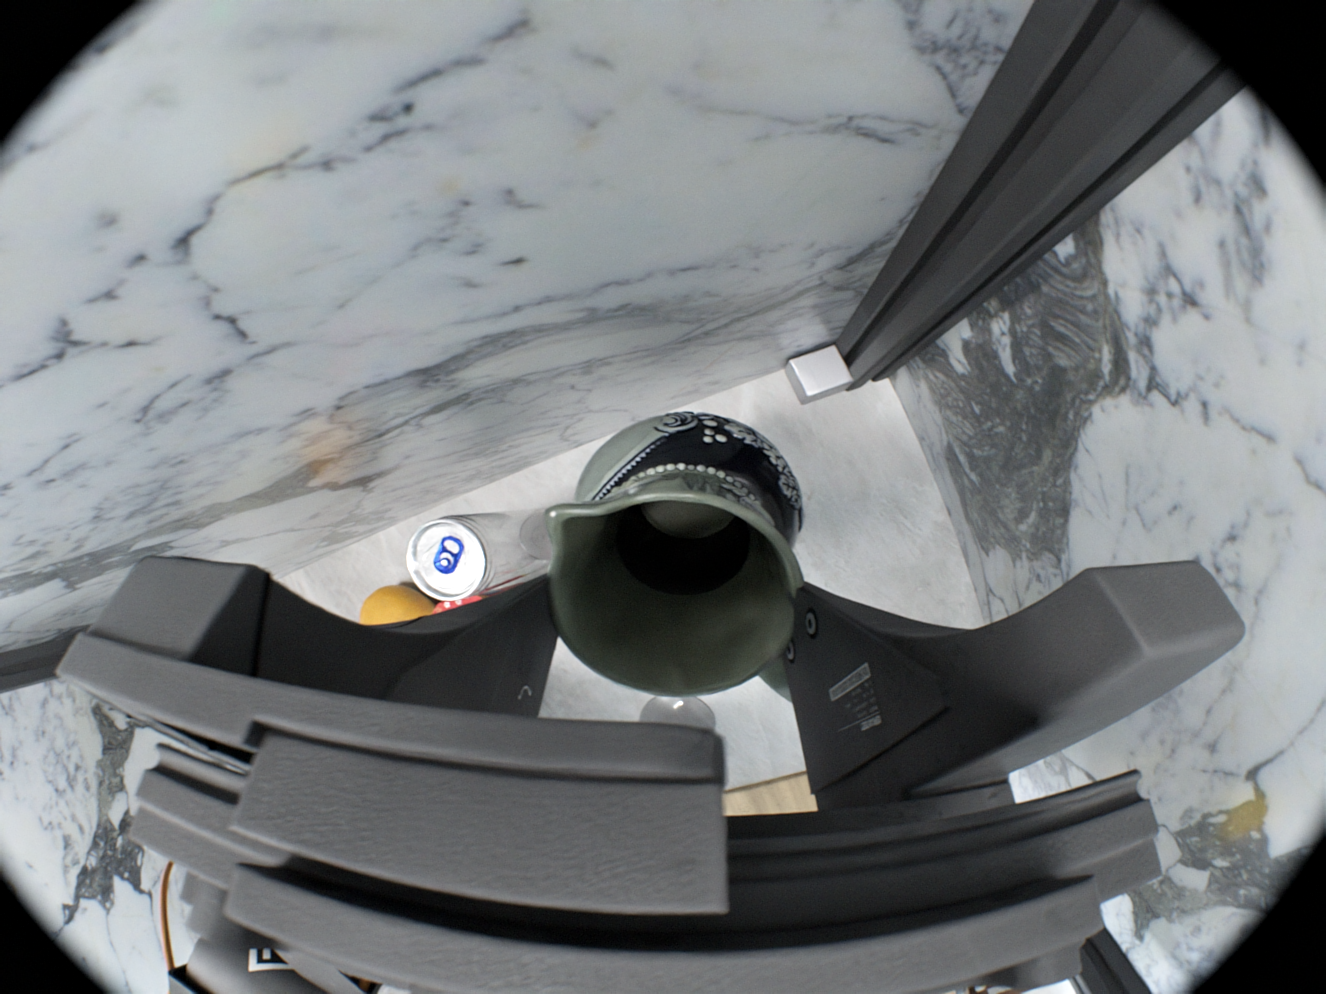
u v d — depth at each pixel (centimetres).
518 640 10.4
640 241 13.4
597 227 12.0
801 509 19.7
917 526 36.8
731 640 14.6
